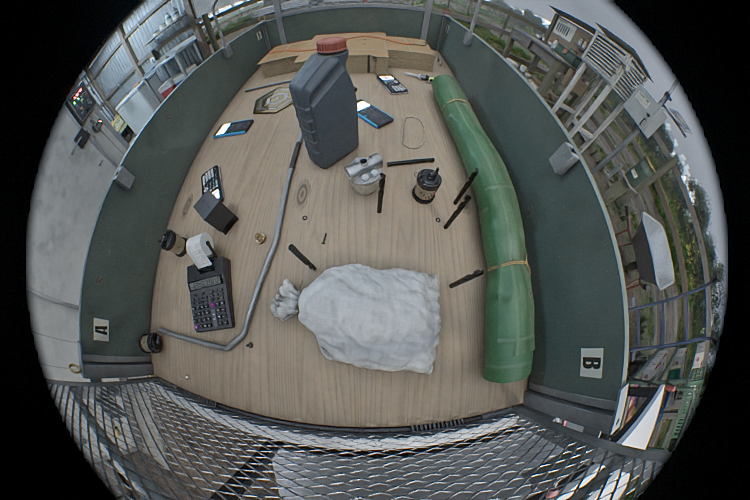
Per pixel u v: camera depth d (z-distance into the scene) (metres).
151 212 0.435
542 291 0.440
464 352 0.463
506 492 0.513
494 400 0.426
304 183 0.577
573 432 0.203
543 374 0.386
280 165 0.596
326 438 0.354
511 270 0.421
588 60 0.539
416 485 0.567
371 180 0.496
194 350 0.426
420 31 0.826
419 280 0.450
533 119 0.397
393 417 0.415
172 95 0.360
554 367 0.354
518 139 0.486
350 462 0.602
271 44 0.832
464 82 0.741
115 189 0.258
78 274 0.364
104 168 0.497
